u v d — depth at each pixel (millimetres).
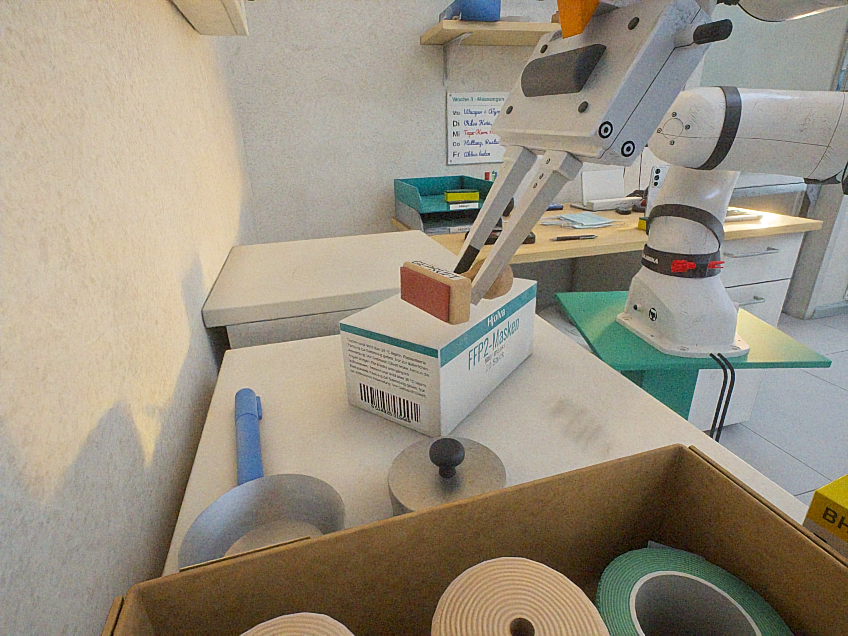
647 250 793
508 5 1496
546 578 163
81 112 305
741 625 180
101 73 349
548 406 411
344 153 1523
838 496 201
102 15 368
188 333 490
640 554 205
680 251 746
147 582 165
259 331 586
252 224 1344
